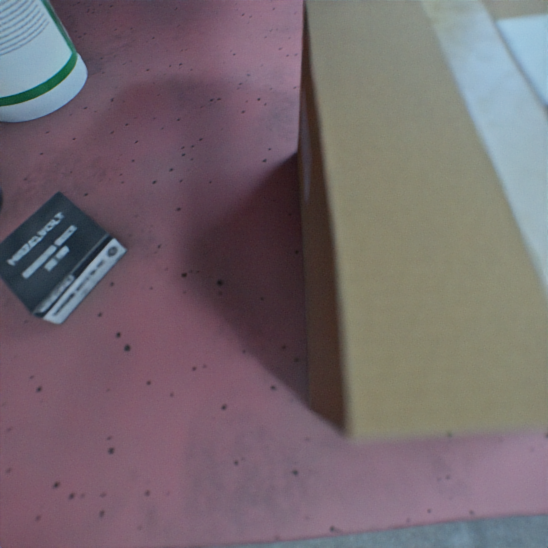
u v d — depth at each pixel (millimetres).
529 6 204
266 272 334
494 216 133
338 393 124
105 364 300
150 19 585
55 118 467
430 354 110
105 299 329
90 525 243
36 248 308
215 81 480
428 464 252
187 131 431
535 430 258
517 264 123
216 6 594
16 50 393
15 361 304
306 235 291
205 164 401
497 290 119
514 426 98
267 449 265
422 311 117
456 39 192
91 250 303
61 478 258
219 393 286
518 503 237
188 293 328
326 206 151
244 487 252
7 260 304
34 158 430
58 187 402
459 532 382
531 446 253
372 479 250
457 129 157
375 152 151
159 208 375
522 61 180
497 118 160
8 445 271
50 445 270
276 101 449
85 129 450
